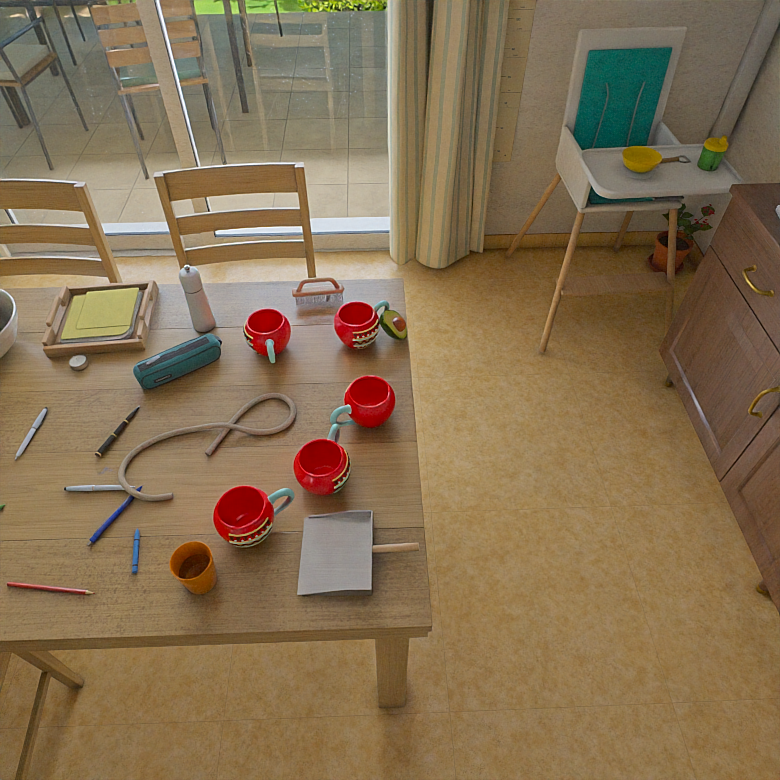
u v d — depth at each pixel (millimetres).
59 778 1508
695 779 1501
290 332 1393
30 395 1344
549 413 2264
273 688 1644
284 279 2784
